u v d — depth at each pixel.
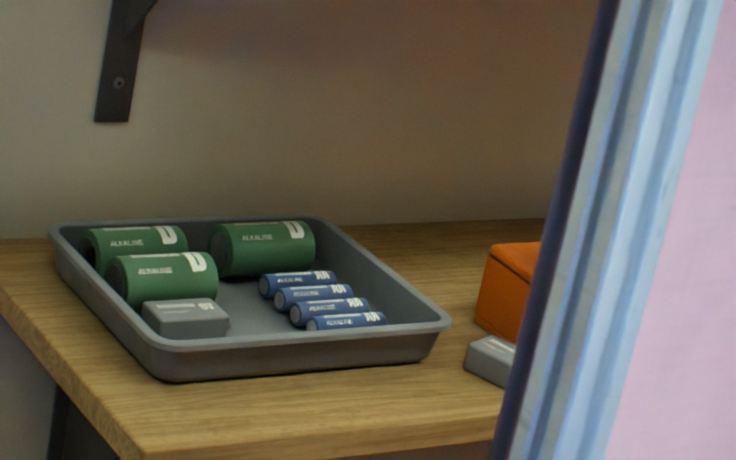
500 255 1.168
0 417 1.226
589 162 0.509
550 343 0.526
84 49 1.149
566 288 0.520
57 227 1.128
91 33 1.148
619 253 0.506
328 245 1.217
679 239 0.558
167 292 1.089
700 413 0.600
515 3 1.313
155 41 1.174
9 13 1.112
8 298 1.099
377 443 1.036
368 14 1.251
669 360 0.577
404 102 1.297
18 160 1.156
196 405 1.012
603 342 0.524
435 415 1.058
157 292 1.085
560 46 1.351
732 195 0.564
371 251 1.275
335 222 1.308
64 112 1.160
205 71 1.203
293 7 1.218
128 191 1.208
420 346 1.108
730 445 0.616
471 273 1.272
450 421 1.059
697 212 0.558
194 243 1.186
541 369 0.530
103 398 0.997
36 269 1.138
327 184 1.291
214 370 1.035
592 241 0.516
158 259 1.093
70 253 1.095
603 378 0.527
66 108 1.160
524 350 0.540
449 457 1.461
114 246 1.111
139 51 1.168
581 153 0.520
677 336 0.575
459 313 1.203
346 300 1.140
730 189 0.562
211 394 1.028
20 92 1.138
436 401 1.075
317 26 1.234
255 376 1.060
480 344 1.118
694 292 0.571
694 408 0.596
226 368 1.039
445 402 1.076
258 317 1.132
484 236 1.345
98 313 1.080
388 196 1.323
